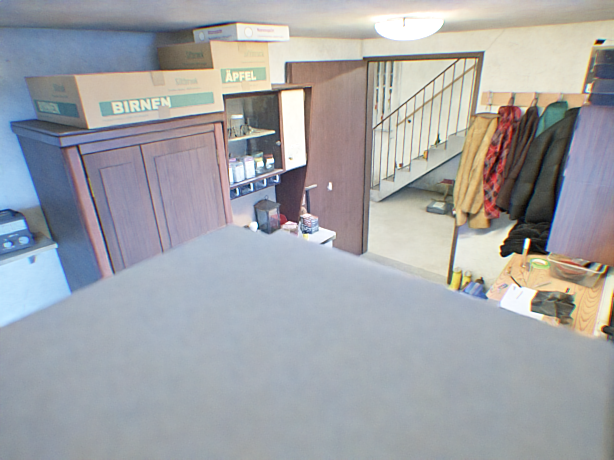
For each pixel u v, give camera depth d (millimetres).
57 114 1444
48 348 229
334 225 3613
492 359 208
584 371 198
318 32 2412
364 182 3873
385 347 220
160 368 211
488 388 190
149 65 2004
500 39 2677
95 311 263
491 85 2811
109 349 227
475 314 245
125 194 1484
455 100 5464
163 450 165
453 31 2761
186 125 1600
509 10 1619
